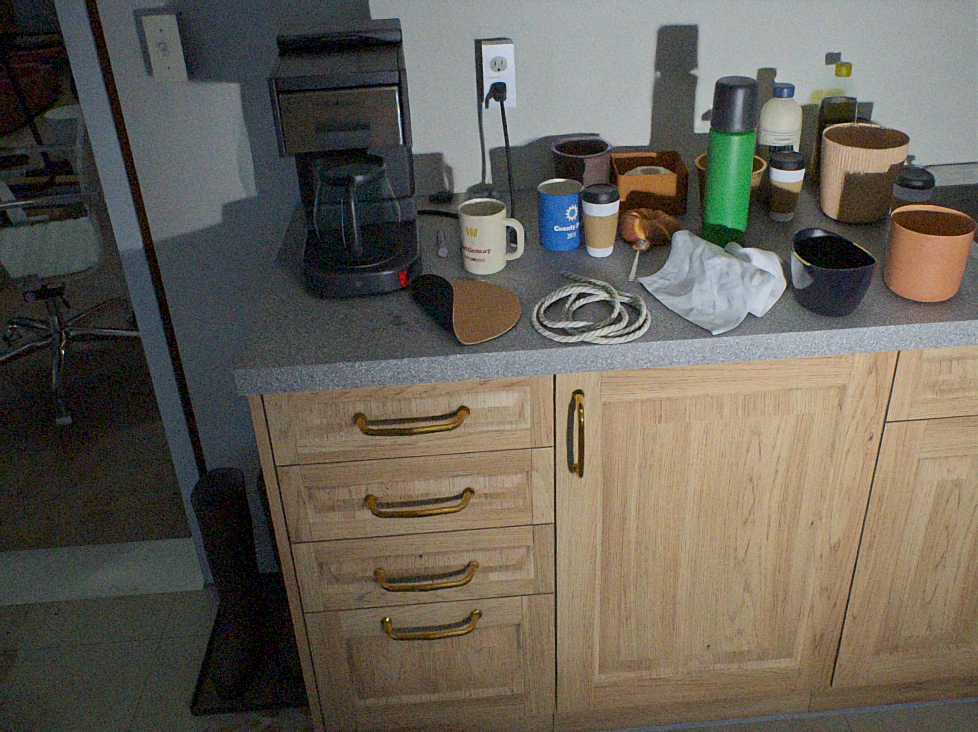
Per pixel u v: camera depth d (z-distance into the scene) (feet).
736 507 4.779
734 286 4.211
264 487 6.335
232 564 6.221
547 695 5.357
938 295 4.269
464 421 4.414
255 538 7.037
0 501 8.154
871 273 4.077
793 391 4.478
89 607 7.005
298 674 6.245
